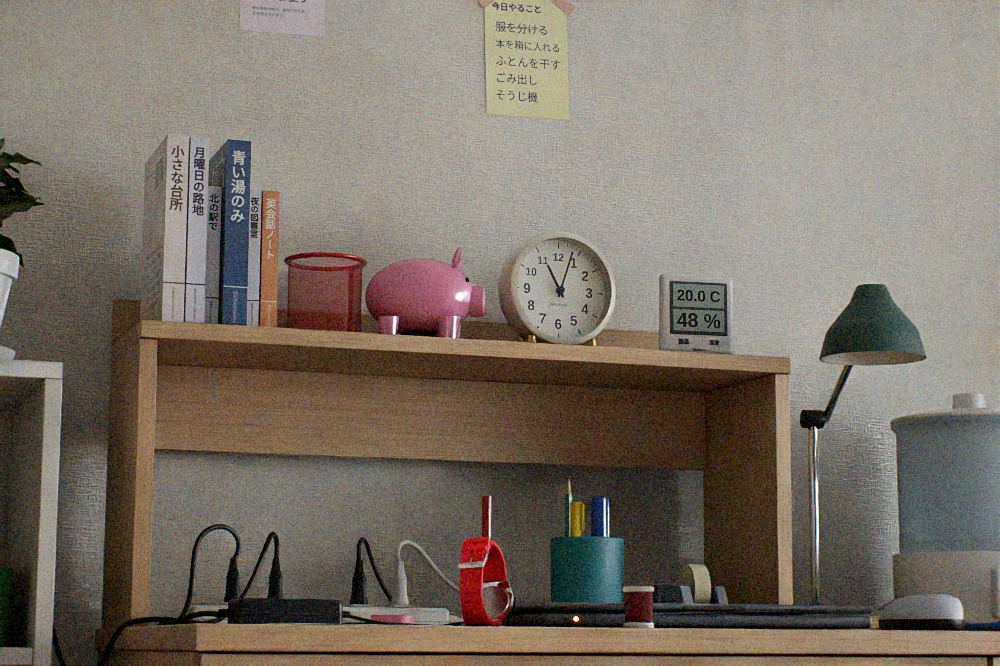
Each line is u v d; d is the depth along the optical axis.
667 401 2.373
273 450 2.207
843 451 2.487
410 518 2.290
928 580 2.295
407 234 2.337
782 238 2.501
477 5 2.408
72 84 2.231
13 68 2.212
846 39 2.573
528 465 2.346
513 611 1.858
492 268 2.367
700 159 2.479
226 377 2.201
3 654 1.815
